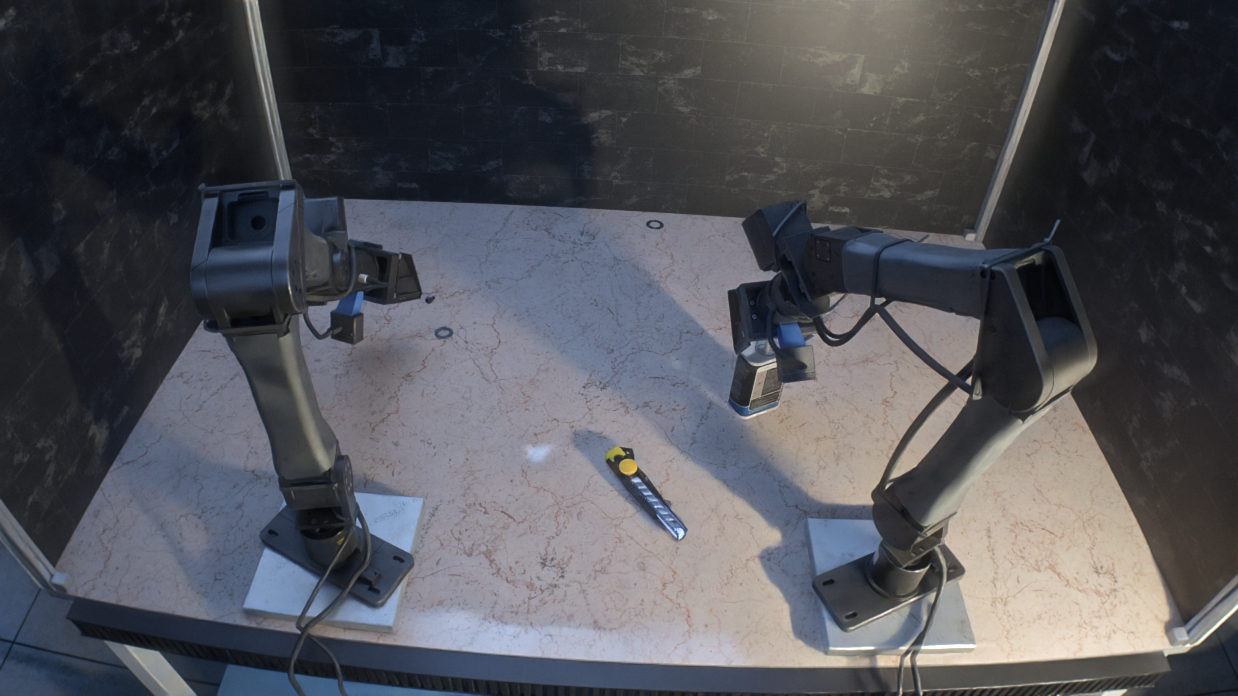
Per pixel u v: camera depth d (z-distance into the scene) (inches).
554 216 57.54
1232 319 30.59
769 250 32.80
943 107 51.67
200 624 30.59
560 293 50.11
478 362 44.59
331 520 31.07
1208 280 32.38
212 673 57.28
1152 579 34.03
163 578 32.01
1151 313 36.97
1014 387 22.43
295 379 26.20
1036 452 40.80
